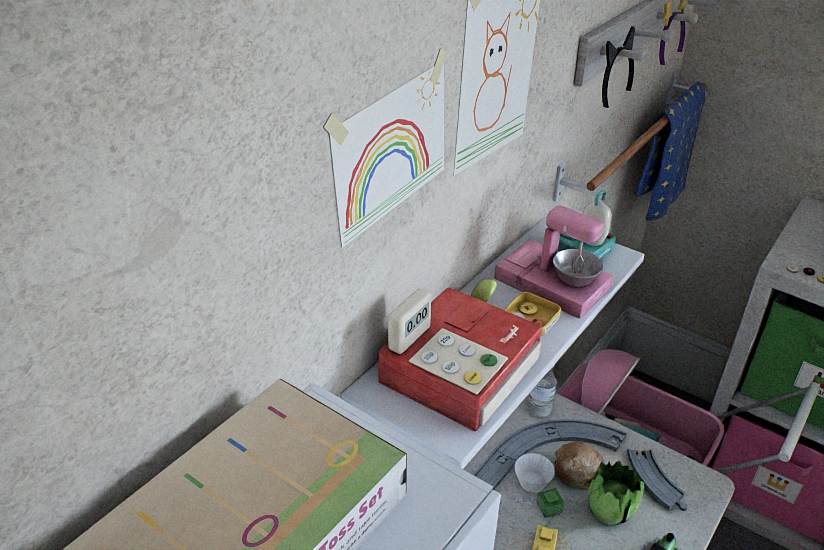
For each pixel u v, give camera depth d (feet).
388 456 2.665
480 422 3.443
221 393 2.906
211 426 2.930
